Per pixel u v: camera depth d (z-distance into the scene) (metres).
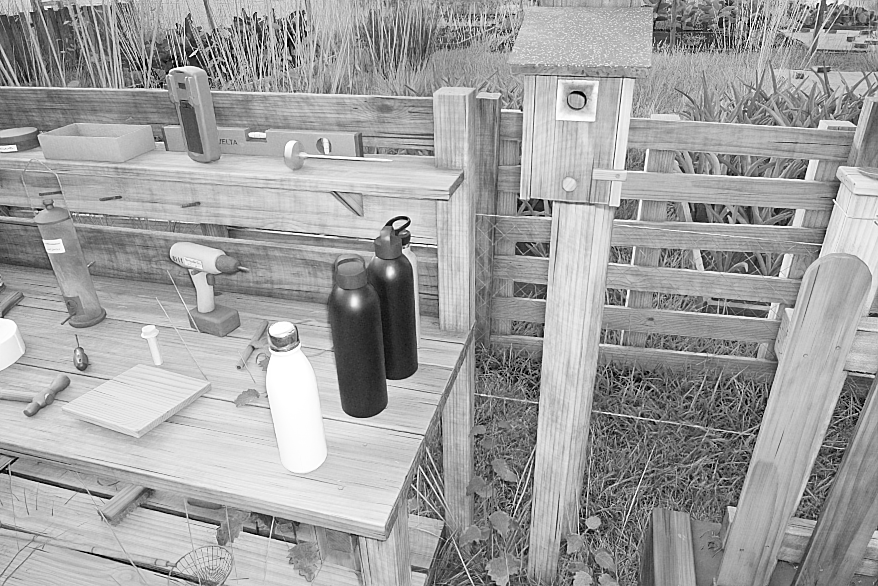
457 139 1.122
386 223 1.189
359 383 1.038
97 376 1.204
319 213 1.328
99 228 1.520
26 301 1.482
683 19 10.715
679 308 2.914
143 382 1.145
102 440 1.037
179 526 1.641
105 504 1.655
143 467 0.979
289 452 0.932
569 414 1.314
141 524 1.648
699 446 2.025
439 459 2.110
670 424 2.121
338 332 0.997
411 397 1.127
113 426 1.020
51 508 1.700
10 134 1.334
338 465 0.977
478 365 2.609
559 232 1.125
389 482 0.943
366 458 0.990
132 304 1.459
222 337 1.321
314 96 1.209
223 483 0.947
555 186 0.921
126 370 1.218
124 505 1.656
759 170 3.313
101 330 1.355
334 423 1.067
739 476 2.005
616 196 0.903
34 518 1.669
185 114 1.178
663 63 9.722
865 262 0.929
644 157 5.263
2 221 1.598
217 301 1.464
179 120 1.200
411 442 1.021
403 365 1.159
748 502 1.123
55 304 1.466
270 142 1.237
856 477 1.038
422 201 1.250
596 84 0.836
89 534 1.620
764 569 1.189
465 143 1.122
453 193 1.089
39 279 1.587
